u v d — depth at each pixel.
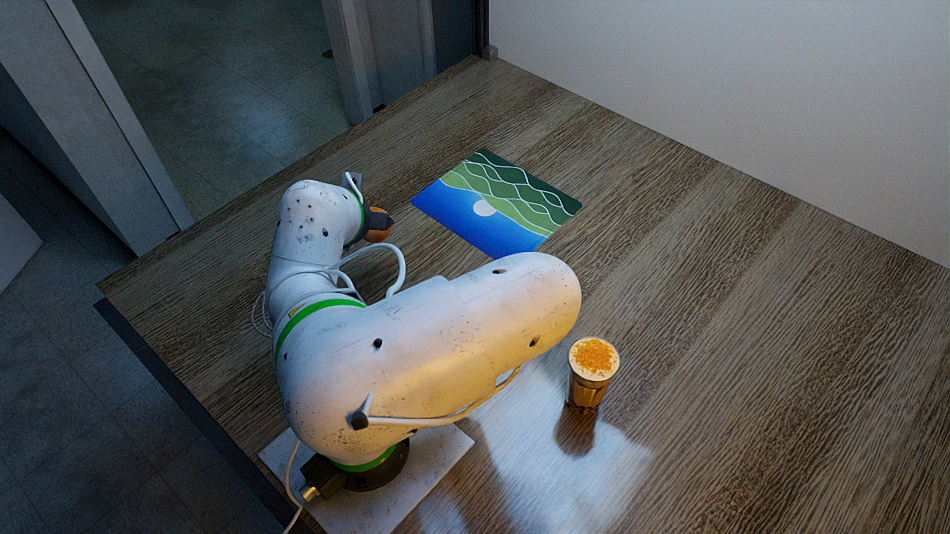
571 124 1.675
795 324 1.236
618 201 1.475
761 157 1.476
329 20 2.555
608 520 0.991
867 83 1.214
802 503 1.005
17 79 1.717
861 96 1.237
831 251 1.362
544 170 1.552
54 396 2.042
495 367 0.539
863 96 1.234
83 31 1.773
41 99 1.790
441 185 1.519
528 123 1.680
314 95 3.158
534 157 1.586
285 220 0.874
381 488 1.021
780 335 1.219
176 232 2.393
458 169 1.558
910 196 1.288
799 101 1.330
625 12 1.495
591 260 1.354
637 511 1.000
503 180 1.528
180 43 3.514
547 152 1.598
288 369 0.507
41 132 2.006
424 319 0.509
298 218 0.866
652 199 1.478
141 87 3.227
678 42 1.445
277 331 0.625
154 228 2.309
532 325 0.541
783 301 1.274
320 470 0.972
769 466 1.046
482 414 1.116
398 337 0.498
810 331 1.224
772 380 1.154
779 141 1.419
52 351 2.159
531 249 1.376
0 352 2.159
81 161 1.971
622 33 1.537
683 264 1.343
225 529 1.756
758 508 1.001
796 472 1.039
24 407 2.017
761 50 1.320
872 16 1.139
